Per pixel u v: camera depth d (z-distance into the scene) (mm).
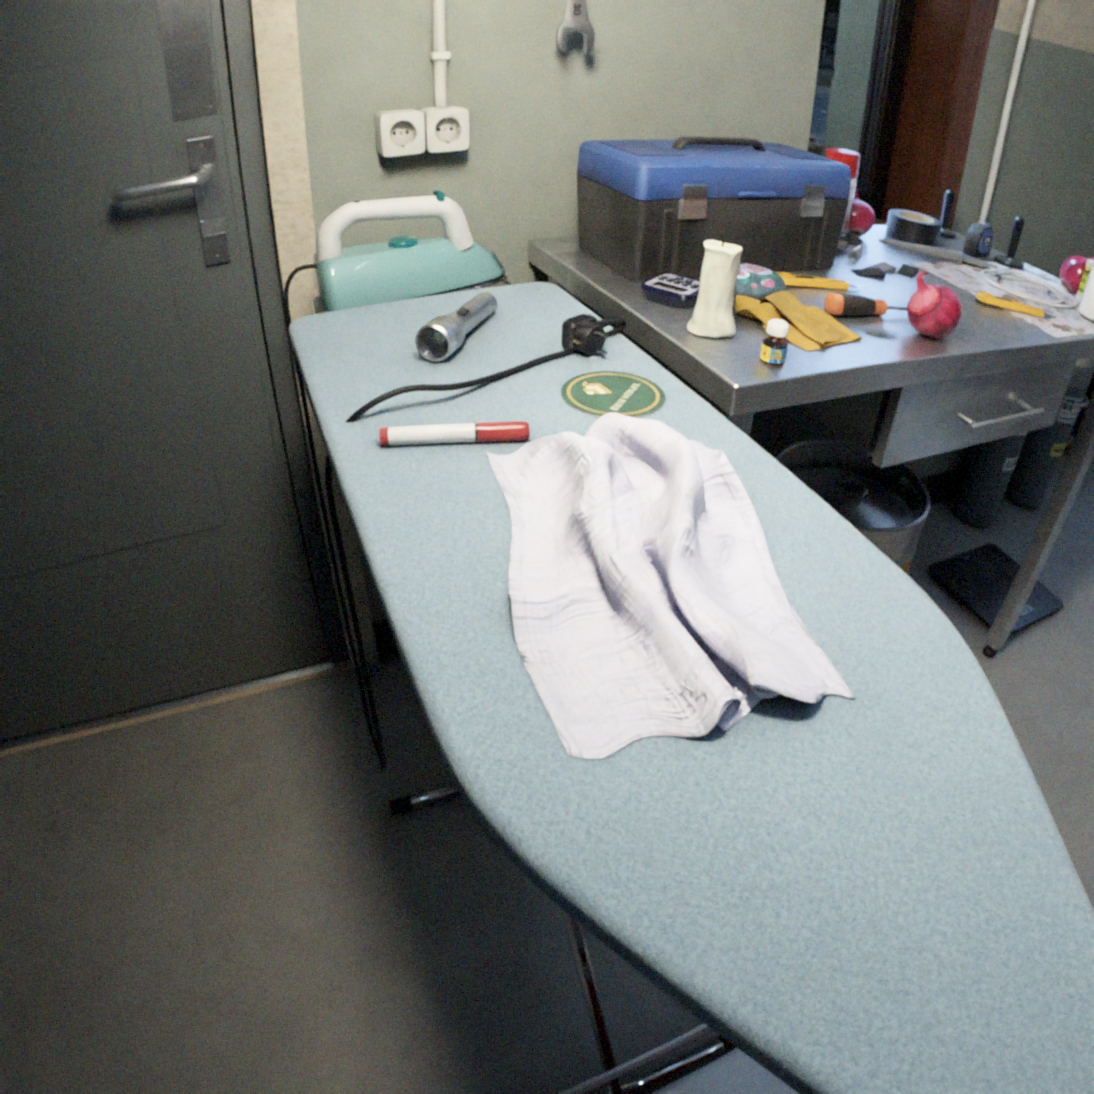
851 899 351
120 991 1040
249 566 1429
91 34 811
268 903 1200
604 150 1027
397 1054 1009
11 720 1389
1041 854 361
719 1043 1006
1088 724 1505
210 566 1392
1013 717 1534
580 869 369
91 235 969
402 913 1204
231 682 1576
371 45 947
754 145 1083
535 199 1192
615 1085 944
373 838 1319
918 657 487
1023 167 1544
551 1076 990
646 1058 824
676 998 329
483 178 1138
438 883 1253
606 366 830
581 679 471
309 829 1325
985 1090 267
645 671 472
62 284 990
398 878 1257
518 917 1206
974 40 1330
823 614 521
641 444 633
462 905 1221
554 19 1015
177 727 1493
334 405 751
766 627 506
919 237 1362
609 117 1148
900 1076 276
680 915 348
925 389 951
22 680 1349
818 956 327
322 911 1197
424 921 1194
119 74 855
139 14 821
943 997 304
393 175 1080
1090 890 1181
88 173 916
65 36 799
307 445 1321
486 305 911
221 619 1472
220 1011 1037
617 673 475
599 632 503
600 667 479
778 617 516
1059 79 1422
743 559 565
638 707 453
